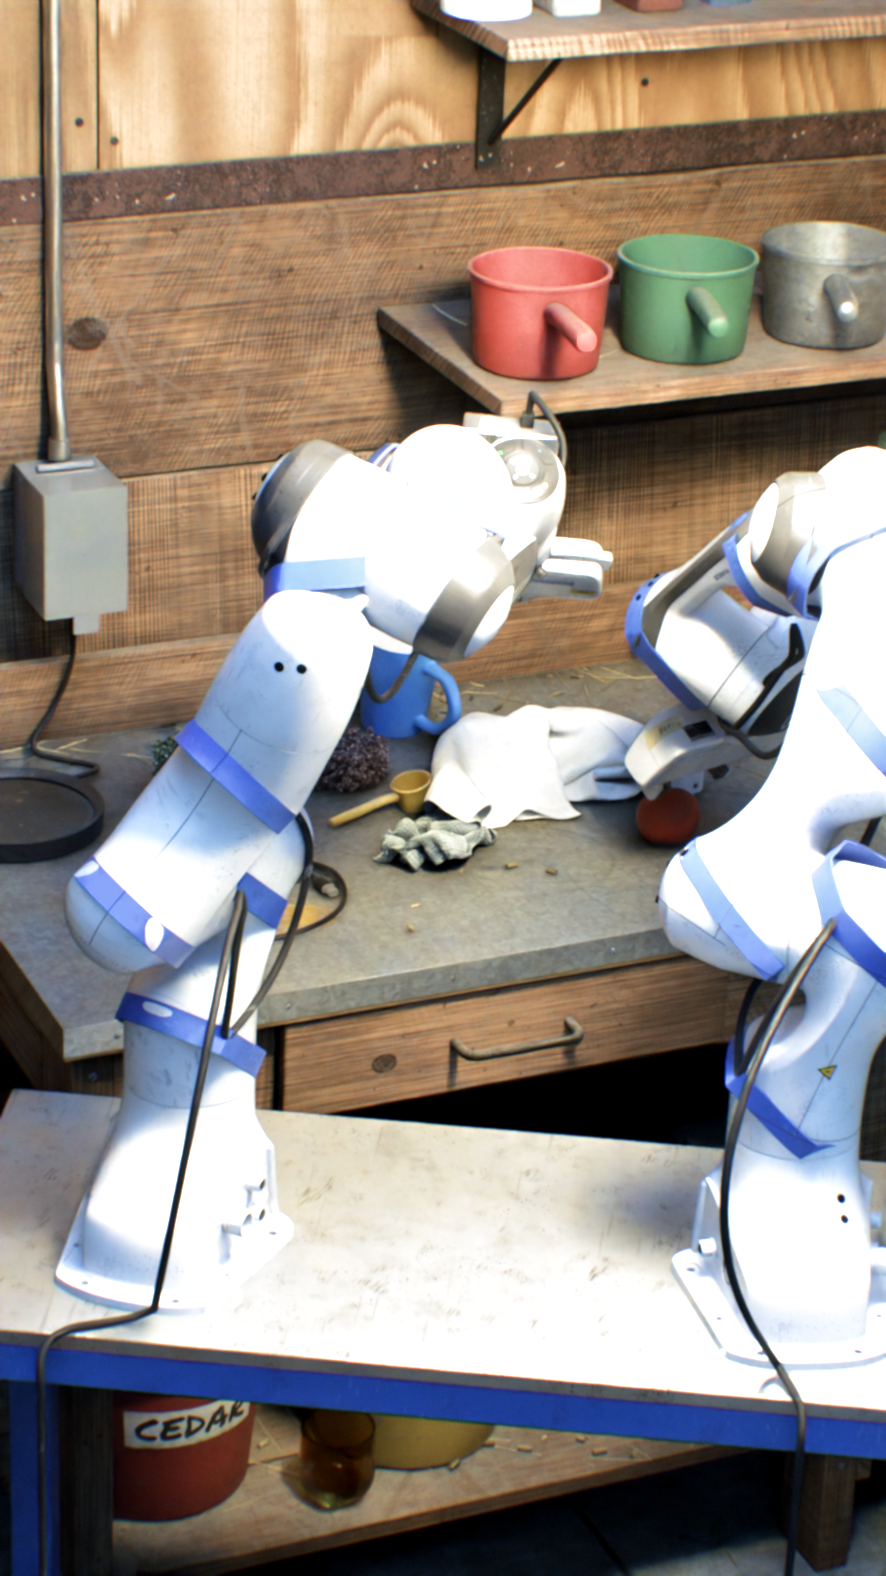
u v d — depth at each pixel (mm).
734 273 3697
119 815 3745
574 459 4060
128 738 3918
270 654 2844
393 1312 3053
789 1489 4073
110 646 3924
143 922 2924
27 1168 3240
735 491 4162
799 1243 3014
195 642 3932
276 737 2872
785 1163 3029
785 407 4144
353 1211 3195
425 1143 3304
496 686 4081
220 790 2910
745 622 3430
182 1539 3733
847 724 2946
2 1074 4086
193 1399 3685
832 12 3705
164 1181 3058
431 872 3653
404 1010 3488
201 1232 3046
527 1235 3169
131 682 3915
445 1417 3004
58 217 3680
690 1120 4513
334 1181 3239
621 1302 3079
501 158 3869
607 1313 3063
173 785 2937
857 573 2978
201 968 3062
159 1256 3042
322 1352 2996
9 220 3676
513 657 4097
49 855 3644
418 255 3880
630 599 4128
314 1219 3180
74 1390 3538
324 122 3775
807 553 3015
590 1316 3058
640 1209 3215
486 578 2864
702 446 4120
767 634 3432
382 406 3936
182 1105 3066
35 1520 3521
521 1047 3514
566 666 4130
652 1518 4127
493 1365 2988
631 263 3711
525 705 4036
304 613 2843
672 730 3561
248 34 3702
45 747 3889
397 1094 3525
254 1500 3797
